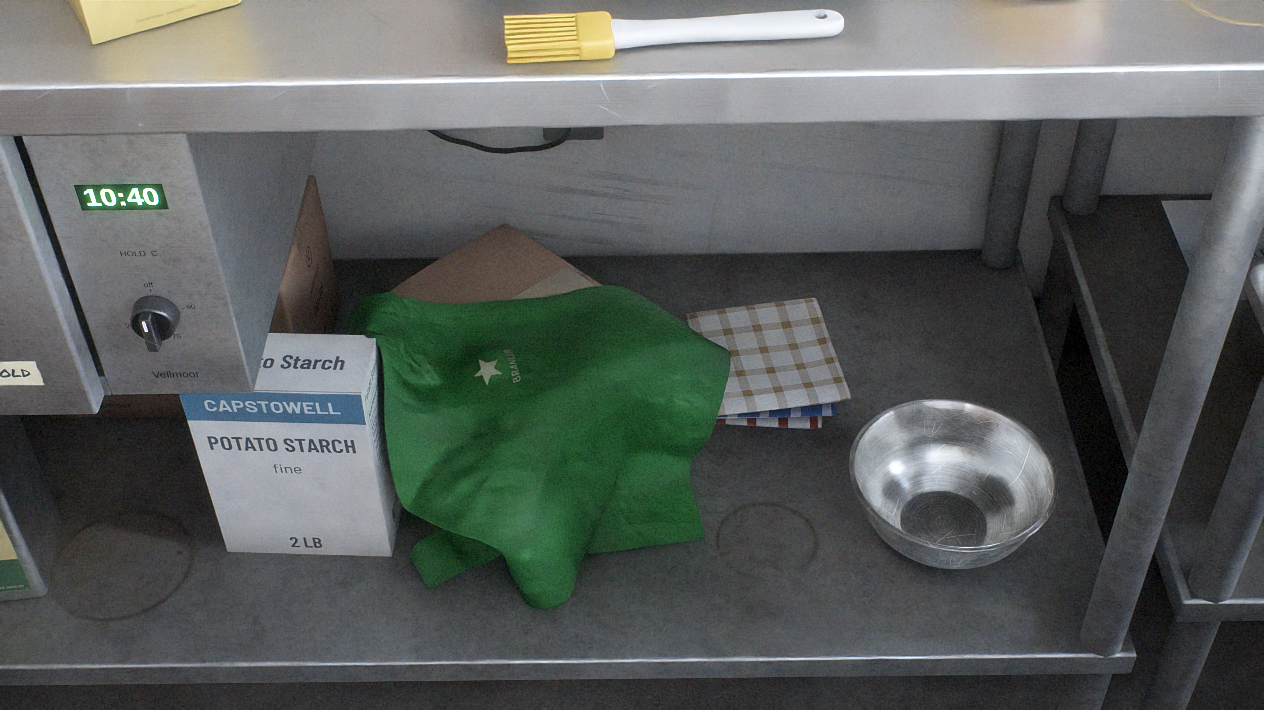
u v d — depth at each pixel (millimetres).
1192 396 1210
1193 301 1154
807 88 954
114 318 1127
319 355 1430
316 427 1425
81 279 1101
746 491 1604
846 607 1492
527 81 951
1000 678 1691
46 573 1520
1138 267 1729
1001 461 1581
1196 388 1204
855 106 964
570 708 1673
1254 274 1580
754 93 957
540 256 1622
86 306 1119
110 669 1461
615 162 1850
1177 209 1803
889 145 1833
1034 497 1537
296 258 1612
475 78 951
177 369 1162
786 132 1820
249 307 1170
